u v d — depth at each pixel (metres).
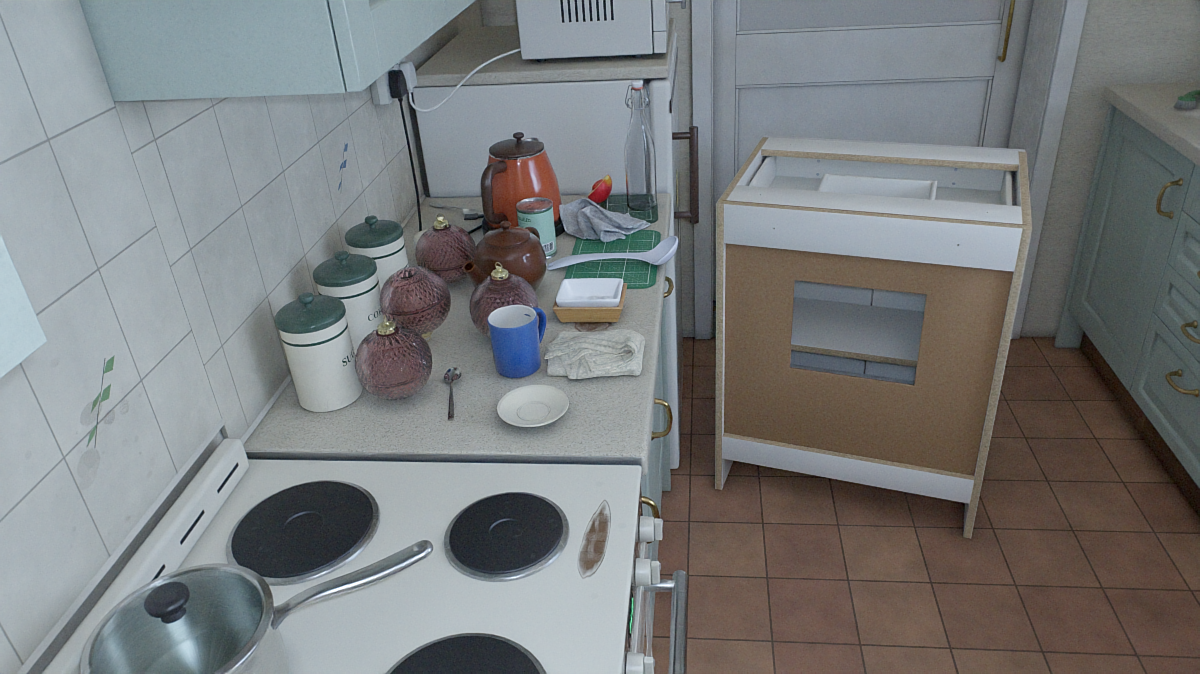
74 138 0.969
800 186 2.448
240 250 1.313
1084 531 2.298
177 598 0.850
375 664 0.956
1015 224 1.889
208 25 0.977
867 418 2.257
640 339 1.449
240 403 1.312
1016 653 1.984
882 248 2.001
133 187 1.069
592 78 1.985
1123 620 2.045
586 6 1.968
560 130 2.054
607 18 1.977
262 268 1.378
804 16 2.950
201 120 1.213
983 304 2.000
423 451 1.272
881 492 2.476
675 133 2.066
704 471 2.603
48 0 0.931
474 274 1.547
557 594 1.027
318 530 1.139
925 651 2.004
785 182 2.481
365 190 1.795
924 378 2.144
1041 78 2.750
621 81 1.983
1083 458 2.549
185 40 0.988
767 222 2.072
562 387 1.393
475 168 2.123
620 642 0.961
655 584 1.232
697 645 2.058
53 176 0.938
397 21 1.115
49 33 0.933
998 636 2.027
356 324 1.467
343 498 1.188
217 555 1.119
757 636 2.070
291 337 1.308
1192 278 2.222
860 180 2.265
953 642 2.021
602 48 2.011
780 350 2.252
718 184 3.260
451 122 2.070
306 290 1.529
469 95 2.033
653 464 1.945
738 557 2.293
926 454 2.246
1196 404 2.207
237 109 1.306
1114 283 2.650
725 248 2.165
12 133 0.883
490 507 1.154
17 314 0.499
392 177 1.949
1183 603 2.076
